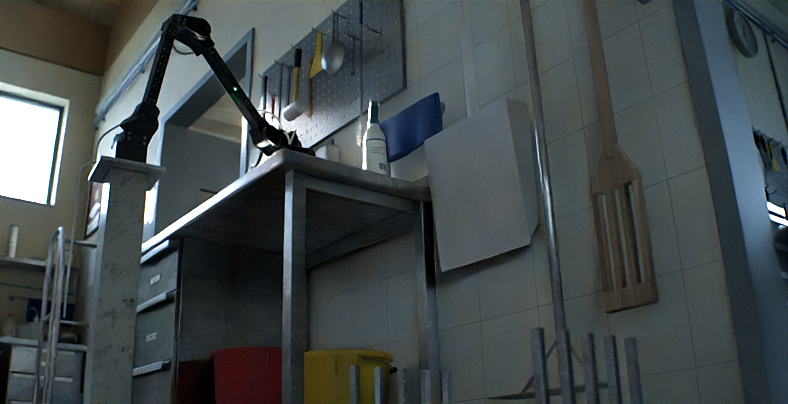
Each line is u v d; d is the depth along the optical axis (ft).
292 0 10.585
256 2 11.690
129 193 6.109
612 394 4.179
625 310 5.077
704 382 4.472
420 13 7.873
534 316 5.746
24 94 18.504
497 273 6.173
